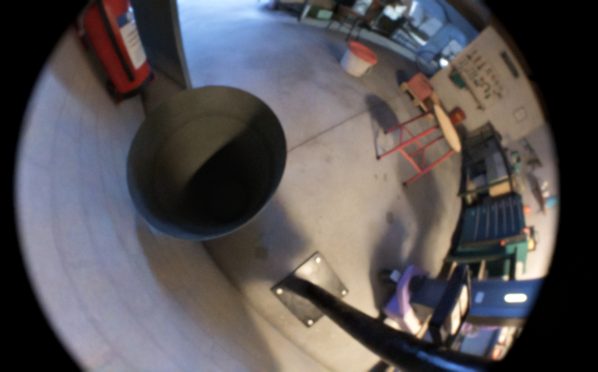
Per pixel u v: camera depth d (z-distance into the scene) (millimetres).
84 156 129
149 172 304
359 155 994
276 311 648
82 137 126
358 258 815
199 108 355
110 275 106
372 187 957
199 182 626
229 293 514
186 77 714
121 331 65
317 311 680
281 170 316
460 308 156
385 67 1647
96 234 115
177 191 440
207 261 557
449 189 1314
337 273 766
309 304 682
